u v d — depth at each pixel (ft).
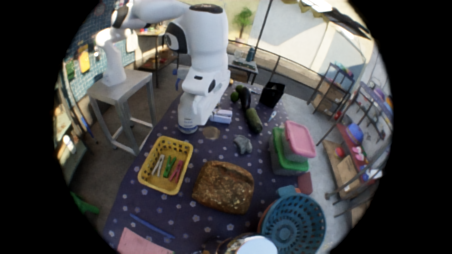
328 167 4.874
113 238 0.501
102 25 2.457
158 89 6.489
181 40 0.807
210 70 0.913
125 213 0.763
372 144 4.912
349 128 4.139
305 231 0.829
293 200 0.977
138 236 0.641
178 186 0.974
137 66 6.005
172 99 6.107
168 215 0.899
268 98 2.468
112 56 1.897
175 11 1.089
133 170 1.105
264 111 2.413
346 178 3.490
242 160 1.521
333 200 3.520
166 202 0.984
